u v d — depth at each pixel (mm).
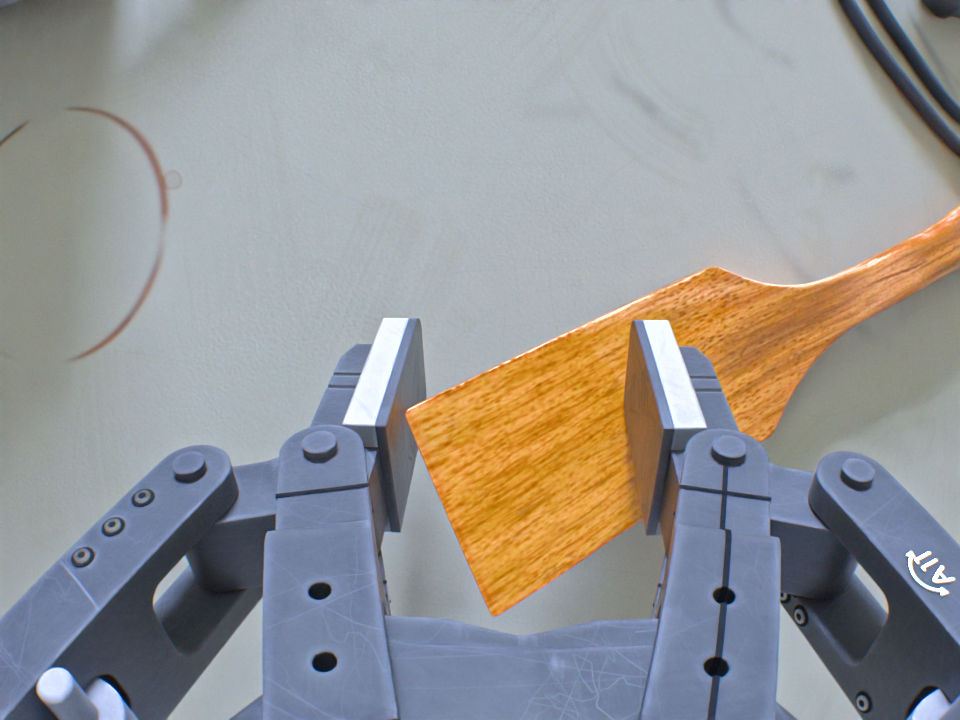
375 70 148
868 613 85
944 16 182
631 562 157
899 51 181
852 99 175
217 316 140
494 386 123
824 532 83
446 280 150
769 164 168
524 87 155
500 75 153
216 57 140
